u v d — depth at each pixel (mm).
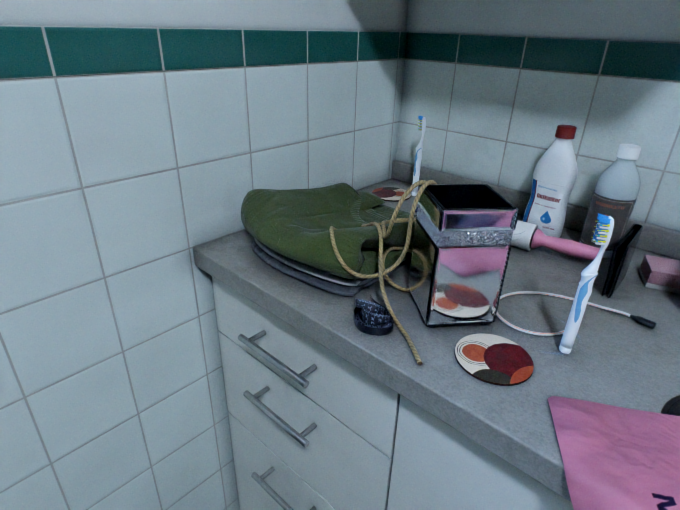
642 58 782
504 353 570
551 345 593
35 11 549
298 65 863
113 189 680
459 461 566
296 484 910
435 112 1085
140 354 812
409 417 604
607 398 510
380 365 564
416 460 623
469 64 991
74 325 705
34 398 696
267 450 953
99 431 802
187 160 755
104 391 783
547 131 926
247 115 814
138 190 710
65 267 666
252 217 763
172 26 674
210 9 708
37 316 659
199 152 767
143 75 658
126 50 631
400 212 973
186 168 759
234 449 1082
